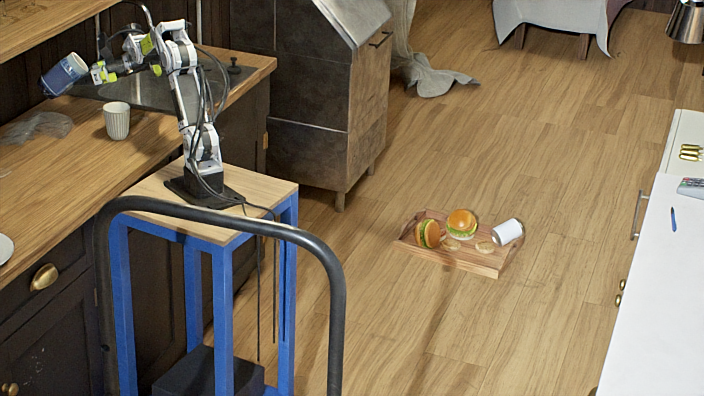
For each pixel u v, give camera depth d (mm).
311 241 1867
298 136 4410
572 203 4725
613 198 4784
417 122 5419
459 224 4314
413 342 3756
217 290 2716
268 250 4259
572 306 4002
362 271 4152
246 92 3507
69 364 2832
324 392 3491
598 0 6056
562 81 6002
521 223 4545
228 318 2761
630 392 2089
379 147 4774
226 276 2694
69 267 2719
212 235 2658
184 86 2782
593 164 5081
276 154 4487
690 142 3220
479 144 5221
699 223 2705
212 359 3208
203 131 2757
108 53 2975
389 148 5136
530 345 3772
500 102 5696
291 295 3063
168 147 3007
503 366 3657
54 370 2766
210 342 3703
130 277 3055
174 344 3412
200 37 4120
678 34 4563
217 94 3318
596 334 3849
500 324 3878
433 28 6695
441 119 5465
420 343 3753
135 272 3077
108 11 3503
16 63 3097
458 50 6367
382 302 3969
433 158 5061
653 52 6488
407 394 3501
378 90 4579
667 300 2384
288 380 3200
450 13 6969
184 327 3457
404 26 5787
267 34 4251
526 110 5617
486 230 4437
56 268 2675
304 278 4090
